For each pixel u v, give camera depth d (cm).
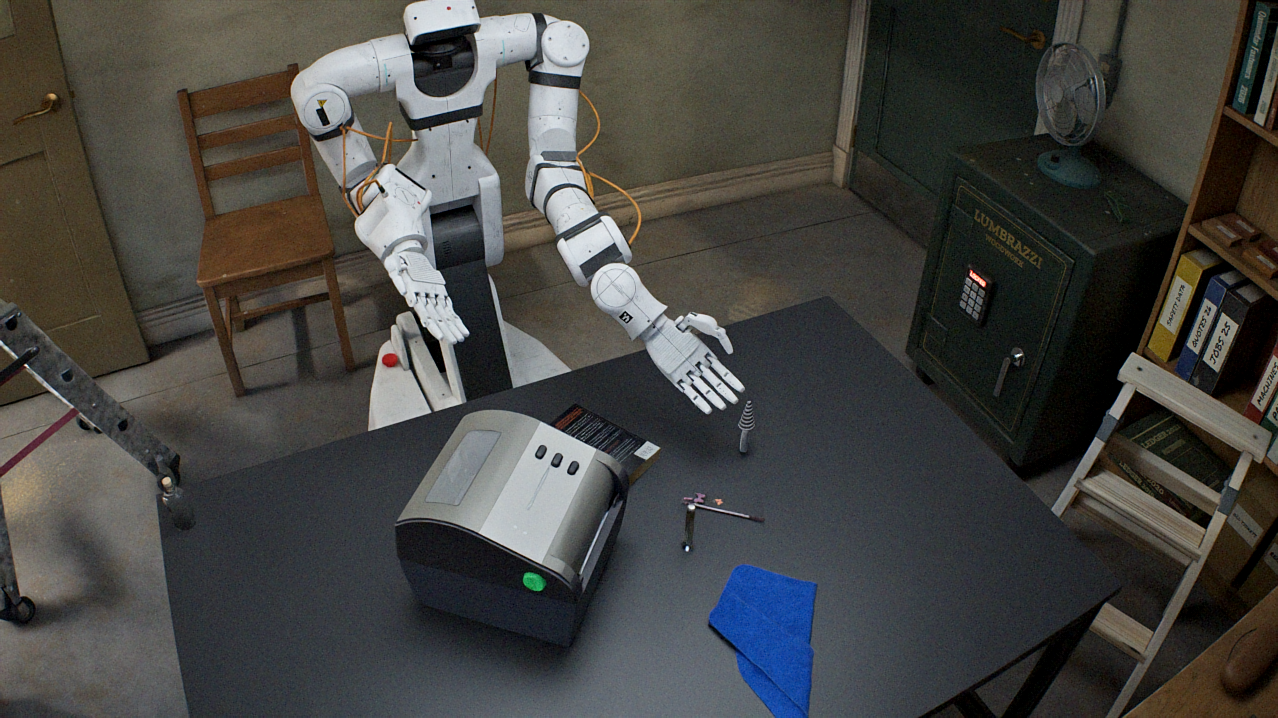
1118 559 218.0
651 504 141.7
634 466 144.9
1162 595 207.1
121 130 246.9
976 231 225.8
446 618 124.8
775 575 130.2
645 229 345.7
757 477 146.0
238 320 275.8
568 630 117.6
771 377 165.1
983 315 229.6
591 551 120.6
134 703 185.8
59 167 232.3
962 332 242.5
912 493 142.4
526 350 228.1
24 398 271.0
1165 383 159.6
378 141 289.1
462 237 187.1
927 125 315.4
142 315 286.0
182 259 282.4
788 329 176.2
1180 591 159.4
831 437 152.9
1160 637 163.3
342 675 116.7
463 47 161.9
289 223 265.6
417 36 149.5
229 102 249.7
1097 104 201.3
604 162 330.5
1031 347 217.2
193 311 292.9
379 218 140.5
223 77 252.8
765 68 332.7
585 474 122.4
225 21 242.3
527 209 329.4
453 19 150.7
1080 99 199.7
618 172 335.6
